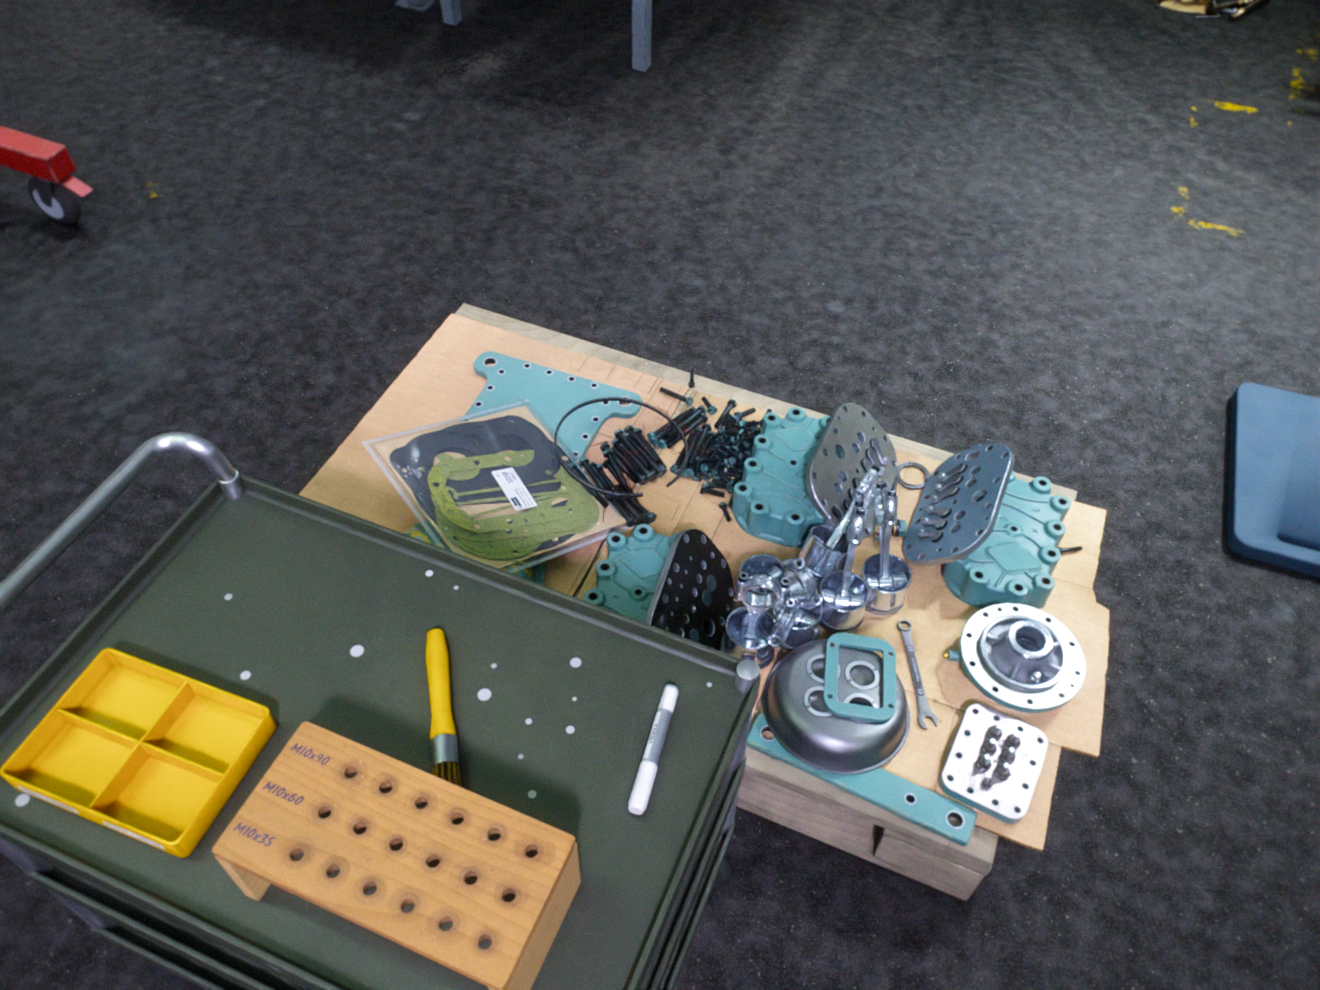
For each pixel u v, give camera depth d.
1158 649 1.788
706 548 1.610
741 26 3.122
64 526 1.139
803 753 1.465
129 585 1.182
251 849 0.903
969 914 1.504
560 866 0.897
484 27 3.090
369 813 0.924
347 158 2.658
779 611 1.583
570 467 1.746
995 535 1.672
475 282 2.364
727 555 1.709
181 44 2.989
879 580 1.622
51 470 1.994
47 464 2.003
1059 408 2.145
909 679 1.570
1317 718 1.712
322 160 2.651
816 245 2.471
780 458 1.764
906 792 1.444
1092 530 1.755
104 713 1.094
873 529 1.726
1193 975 1.460
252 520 1.260
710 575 1.604
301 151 2.673
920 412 2.131
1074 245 2.485
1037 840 1.419
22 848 1.022
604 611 1.160
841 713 1.456
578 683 1.128
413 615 1.179
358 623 1.171
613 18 3.139
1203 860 1.561
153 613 1.175
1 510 1.932
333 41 3.020
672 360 2.216
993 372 2.209
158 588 1.196
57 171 2.316
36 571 1.110
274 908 0.976
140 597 1.188
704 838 1.217
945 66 2.994
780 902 1.509
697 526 1.746
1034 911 1.509
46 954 1.452
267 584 1.202
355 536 1.247
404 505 1.763
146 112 2.768
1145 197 2.610
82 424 2.070
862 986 1.441
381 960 0.949
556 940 0.961
